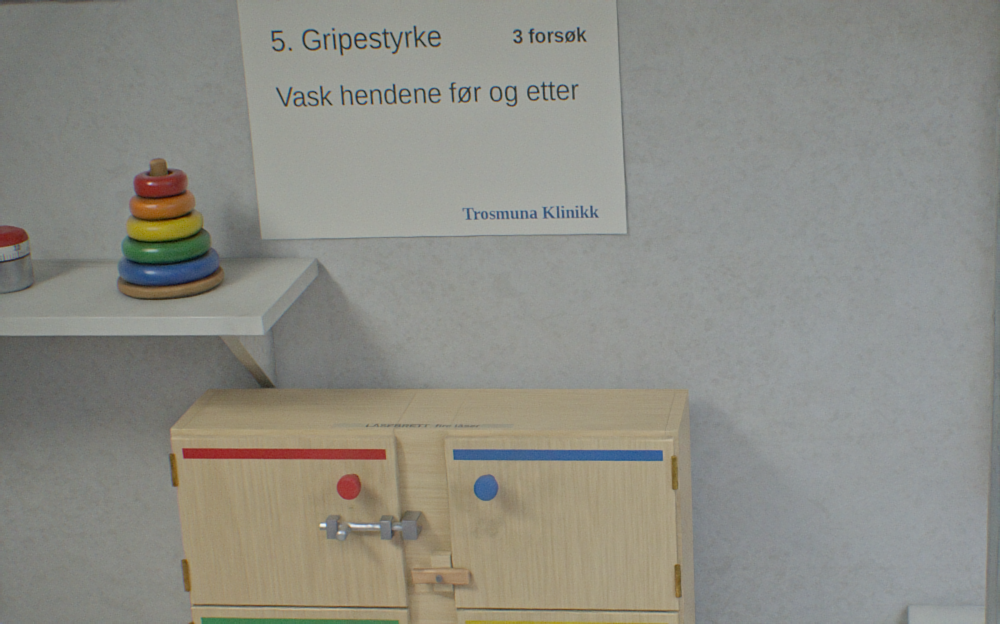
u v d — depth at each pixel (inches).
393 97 85.61
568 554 84.03
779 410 88.36
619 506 83.09
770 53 83.40
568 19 83.77
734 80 83.92
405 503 84.63
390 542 84.71
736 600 91.51
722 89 84.09
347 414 85.59
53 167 88.30
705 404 88.64
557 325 88.18
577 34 83.93
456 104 85.42
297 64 85.60
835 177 84.78
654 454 82.16
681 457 83.67
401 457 83.97
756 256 86.24
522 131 85.48
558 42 84.12
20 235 84.58
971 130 83.54
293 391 88.66
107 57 86.44
